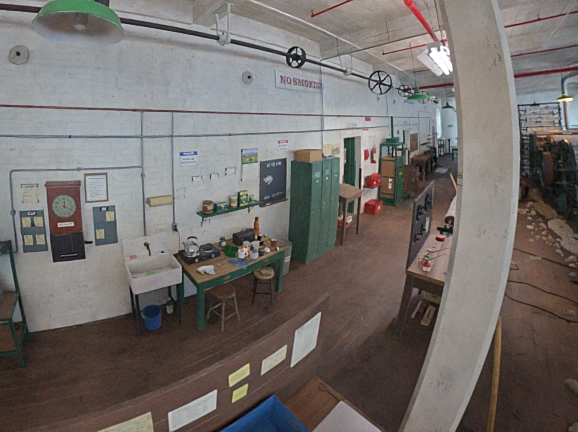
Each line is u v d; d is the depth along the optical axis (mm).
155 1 2795
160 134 2768
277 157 3695
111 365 1557
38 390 1154
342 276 2852
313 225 3424
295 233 3603
